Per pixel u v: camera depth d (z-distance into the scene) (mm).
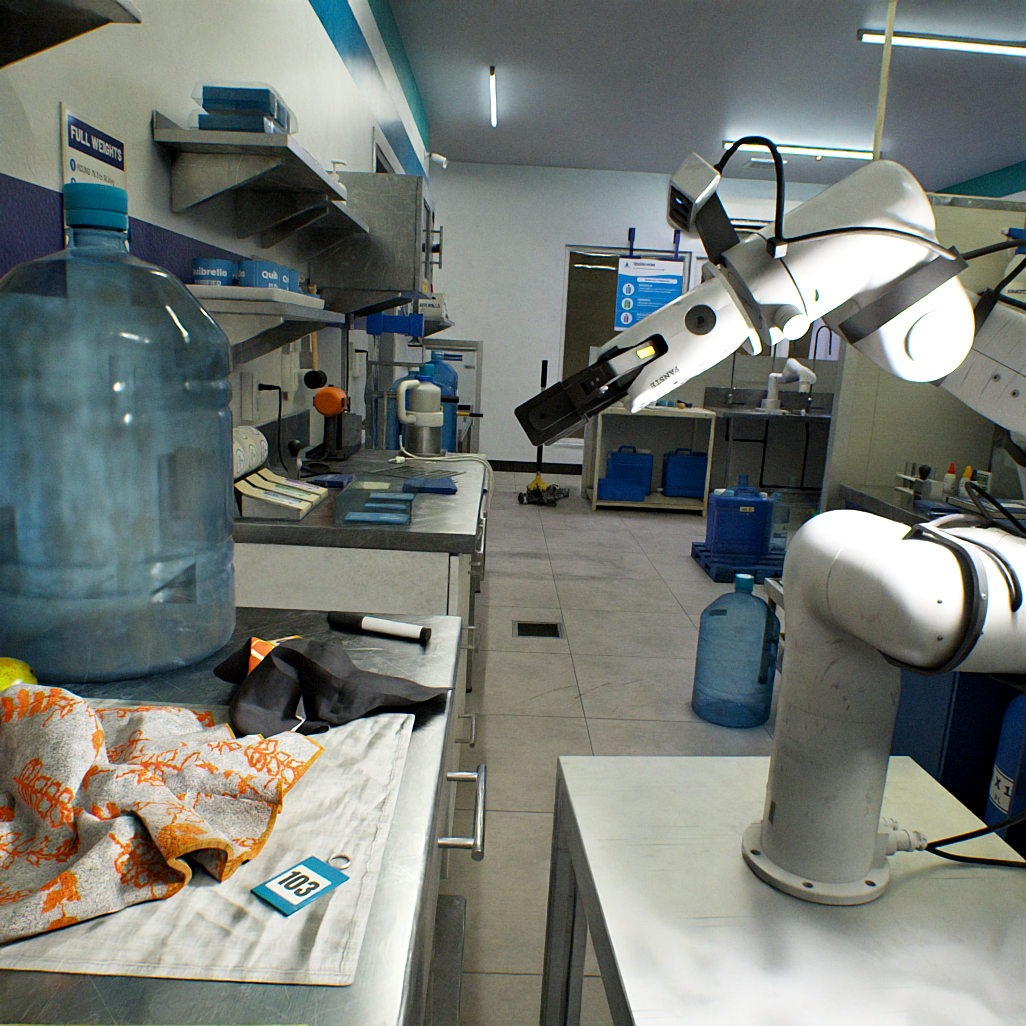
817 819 688
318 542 1606
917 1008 572
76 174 1207
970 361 687
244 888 541
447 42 4620
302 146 2553
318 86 2716
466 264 7873
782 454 6957
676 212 617
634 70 4923
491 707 2869
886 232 543
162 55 1492
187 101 1623
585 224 7815
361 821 625
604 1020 1535
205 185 1559
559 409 597
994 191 6808
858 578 613
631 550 5251
